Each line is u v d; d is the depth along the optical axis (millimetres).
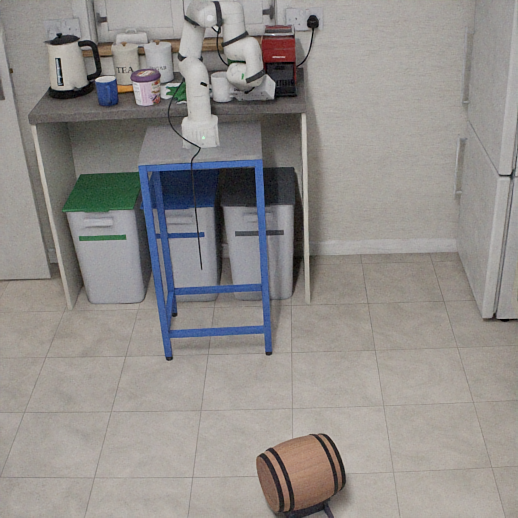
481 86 3046
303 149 2996
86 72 3045
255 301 3418
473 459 2586
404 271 3595
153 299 3449
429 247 3717
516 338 3144
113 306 3410
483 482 2497
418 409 2807
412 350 3099
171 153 2666
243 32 2584
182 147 2707
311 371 3006
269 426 2754
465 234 3461
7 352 3143
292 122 3387
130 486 2522
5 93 3113
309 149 3457
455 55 3229
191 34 2648
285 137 3425
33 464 2607
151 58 3074
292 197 3180
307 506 2312
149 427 2760
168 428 2754
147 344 3173
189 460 2620
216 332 3019
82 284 3559
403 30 3171
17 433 2737
